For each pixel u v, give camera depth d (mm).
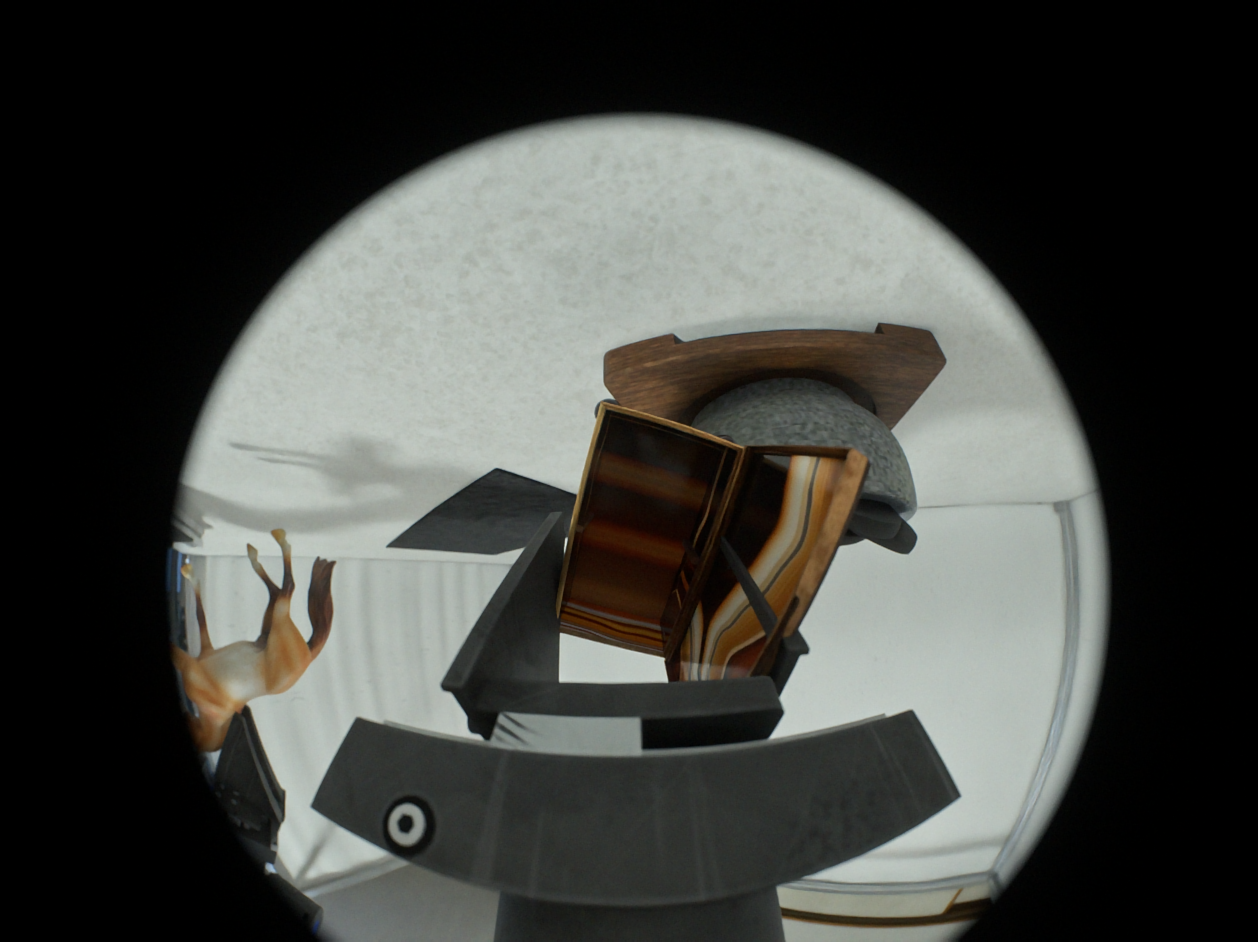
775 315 96
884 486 99
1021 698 236
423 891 748
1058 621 186
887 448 100
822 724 491
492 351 113
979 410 106
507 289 77
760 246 59
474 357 113
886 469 99
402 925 492
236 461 81
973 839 230
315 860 256
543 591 83
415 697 667
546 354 124
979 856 199
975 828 237
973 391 92
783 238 53
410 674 665
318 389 83
